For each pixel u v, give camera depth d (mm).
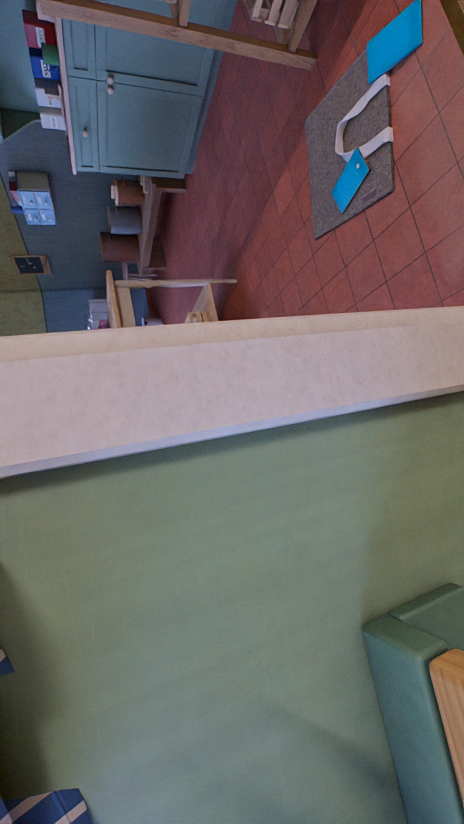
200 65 1850
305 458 216
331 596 203
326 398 209
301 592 198
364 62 1026
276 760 175
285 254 1602
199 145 2367
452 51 804
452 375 247
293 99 1373
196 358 190
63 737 151
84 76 1778
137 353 180
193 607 179
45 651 155
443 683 152
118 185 2761
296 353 210
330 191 1249
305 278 1489
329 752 184
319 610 199
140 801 154
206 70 1874
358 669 199
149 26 1025
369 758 190
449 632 209
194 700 170
